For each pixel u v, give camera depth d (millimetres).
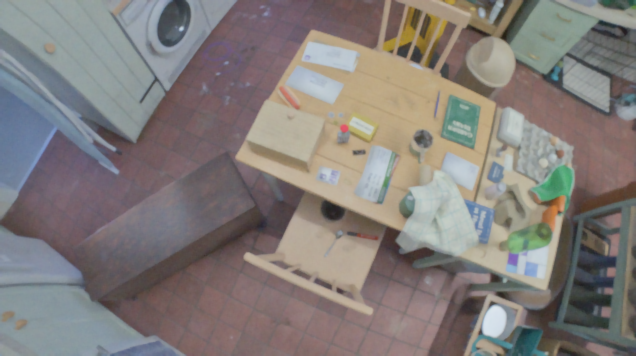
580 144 2081
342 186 1223
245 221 1697
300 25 2384
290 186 1996
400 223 1179
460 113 1298
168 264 1597
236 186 1590
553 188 1173
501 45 1433
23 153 2094
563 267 1655
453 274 1824
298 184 1226
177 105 2182
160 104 2187
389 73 1374
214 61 2290
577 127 2128
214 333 1728
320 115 1312
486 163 1269
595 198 1788
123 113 1827
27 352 888
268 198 1974
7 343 891
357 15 2416
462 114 1297
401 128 1293
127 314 1743
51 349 985
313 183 1227
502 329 1535
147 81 1926
